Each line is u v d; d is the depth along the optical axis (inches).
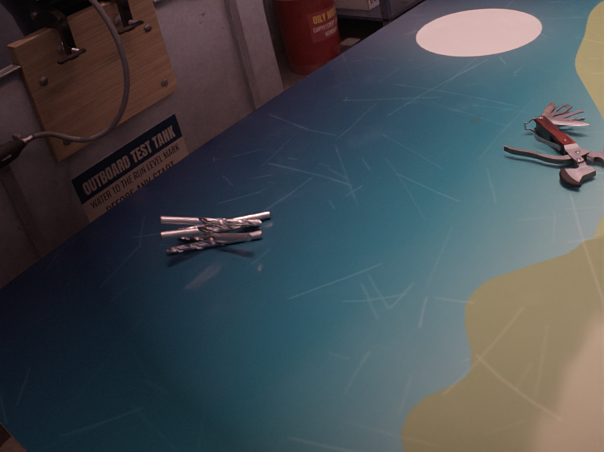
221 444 20.68
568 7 58.46
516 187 34.28
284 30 120.54
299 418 21.83
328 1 120.70
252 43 76.81
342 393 22.87
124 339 25.36
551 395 22.29
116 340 25.28
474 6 60.64
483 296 27.20
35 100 50.51
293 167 37.61
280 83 82.25
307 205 34.07
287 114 43.82
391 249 30.41
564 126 39.60
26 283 28.55
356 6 133.26
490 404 22.13
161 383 23.20
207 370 23.91
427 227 31.76
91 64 55.69
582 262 28.64
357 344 25.10
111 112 58.33
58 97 52.71
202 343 25.26
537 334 25.03
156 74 62.97
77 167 56.30
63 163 54.81
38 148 52.18
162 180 37.12
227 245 31.27
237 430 21.28
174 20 65.61
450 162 36.95
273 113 44.11
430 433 21.13
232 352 24.81
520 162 36.41
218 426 21.41
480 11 59.27
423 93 45.13
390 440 20.91
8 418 20.75
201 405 22.28
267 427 21.44
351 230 31.91
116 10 57.58
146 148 63.85
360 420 21.73
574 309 26.09
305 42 120.51
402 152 38.31
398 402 22.42
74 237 32.14
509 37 53.11
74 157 55.92
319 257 30.15
